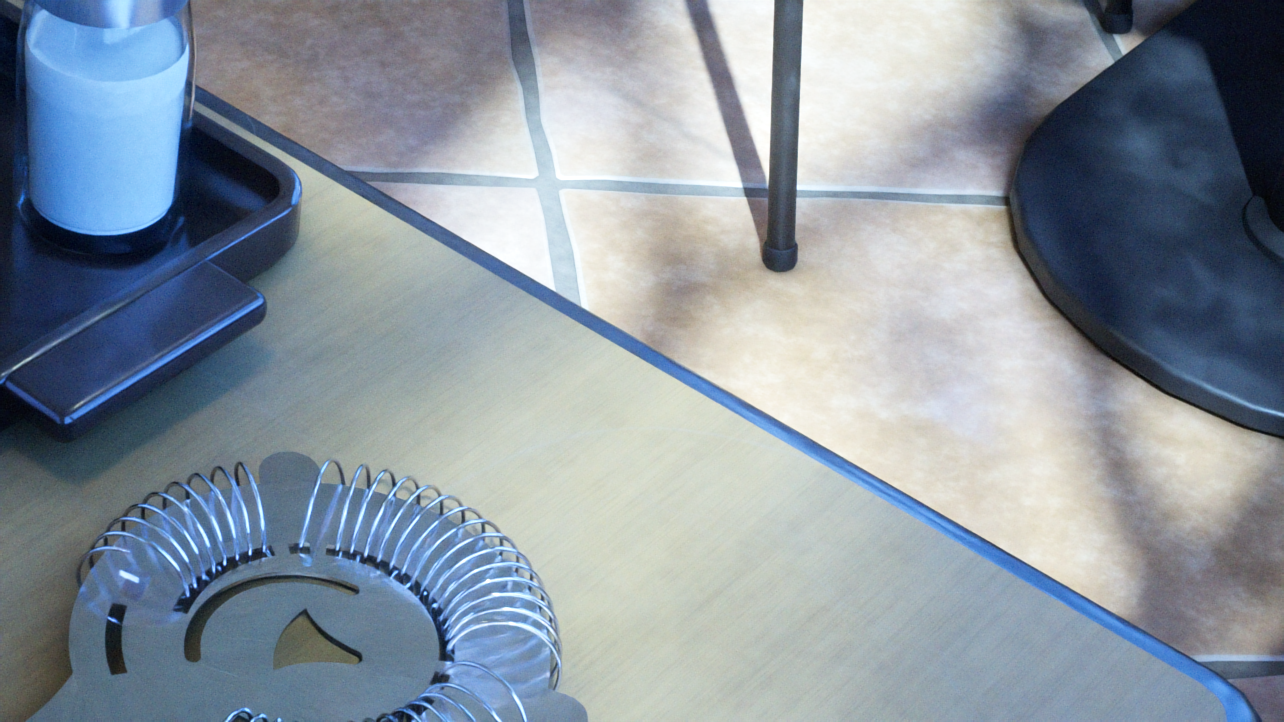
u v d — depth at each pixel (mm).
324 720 521
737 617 574
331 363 618
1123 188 1990
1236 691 579
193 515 544
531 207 1918
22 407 573
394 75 2018
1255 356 1859
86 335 588
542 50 2070
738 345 1833
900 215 1971
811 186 1983
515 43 2076
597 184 1953
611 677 556
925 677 568
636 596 575
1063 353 1874
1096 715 567
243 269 627
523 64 2055
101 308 595
